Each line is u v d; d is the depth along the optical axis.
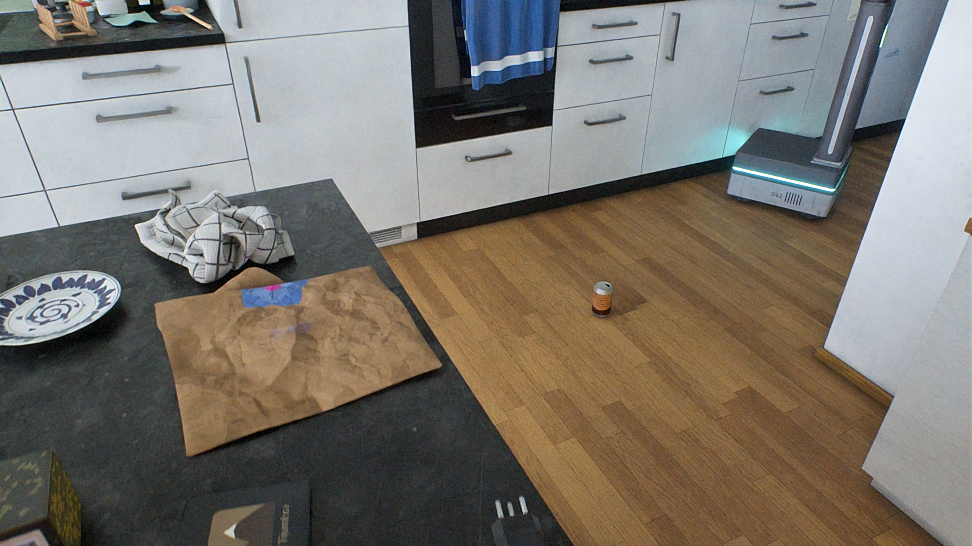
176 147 2.060
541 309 2.266
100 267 0.807
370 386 0.614
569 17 2.446
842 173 2.811
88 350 0.668
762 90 3.081
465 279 2.429
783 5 2.859
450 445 0.560
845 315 1.928
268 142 2.179
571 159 2.779
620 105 2.753
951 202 1.580
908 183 1.665
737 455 1.705
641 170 2.990
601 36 2.547
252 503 0.502
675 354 2.058
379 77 2.238
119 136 1.973
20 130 1.855
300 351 0.643
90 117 1.915
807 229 2.774
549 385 1.933
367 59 2.189
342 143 2.295
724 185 3.156
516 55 2.343
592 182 2.894
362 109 2.266
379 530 0.488
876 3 2.410
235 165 2.168
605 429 1.783
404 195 2.507
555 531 0.488
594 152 2.816
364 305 0.708
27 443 0.560
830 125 2.683
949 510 1.383
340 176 2.352
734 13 2.782
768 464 1.680
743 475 1.649
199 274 0.760
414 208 2.555
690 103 2.921
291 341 0.653
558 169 2.775
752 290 2.372
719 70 2.901
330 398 0.602
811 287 2.390
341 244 0.857
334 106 2.218
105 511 0.502
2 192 1.909
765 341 2.116
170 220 0.825
